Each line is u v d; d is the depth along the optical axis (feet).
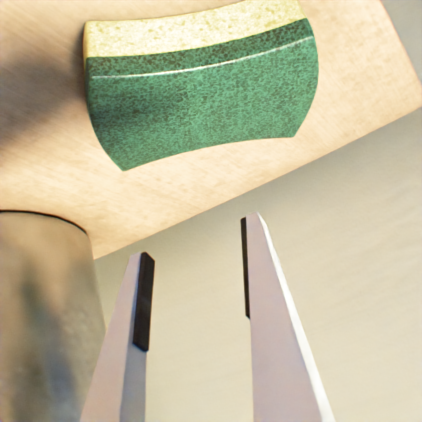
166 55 0.601
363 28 0.744
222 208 1.261
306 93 0.691
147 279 0.478
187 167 0.982
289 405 0.305
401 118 1.104
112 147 0.694
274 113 0.716
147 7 0.616
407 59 0.845
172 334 1.206
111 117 0.635
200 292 1.210
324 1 0.677
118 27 0.613
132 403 0.377
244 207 1.231
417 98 0.964
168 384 1.160
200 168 0.997
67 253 0.991
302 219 1.146
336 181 1.135
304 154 1.049
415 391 0.876
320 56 0.781
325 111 0.924
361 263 1.041
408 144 1.076
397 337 0.942
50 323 0.870
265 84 0.653
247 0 0.641
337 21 0.719
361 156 1.125
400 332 0.943
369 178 1.098
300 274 1.102
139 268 0.484
